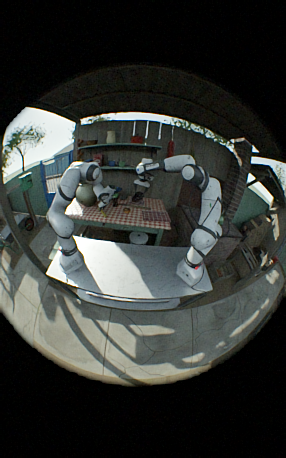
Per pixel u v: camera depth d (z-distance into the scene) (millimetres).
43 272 787
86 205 1197
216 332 496
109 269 642
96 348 426
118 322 785
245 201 1528
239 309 642
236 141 722
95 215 1106
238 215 1771
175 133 999
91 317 770
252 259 955
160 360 335
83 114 792
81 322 675
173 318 840
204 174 403
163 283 590
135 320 829
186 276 608
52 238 1641
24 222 1278
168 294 525
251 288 857
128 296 506
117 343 546
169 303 909
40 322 387
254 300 599
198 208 1623
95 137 1072
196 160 1194
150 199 1577
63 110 437
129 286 561
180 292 532
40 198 1825
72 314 722
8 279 505
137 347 521
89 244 792
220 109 311
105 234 1883
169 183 1463
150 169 625
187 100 403
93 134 1038
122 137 1094
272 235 1170
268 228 1309
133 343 567
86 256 695
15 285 549
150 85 294
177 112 744
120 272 635
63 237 433
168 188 1511
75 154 1205
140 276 625
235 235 1087
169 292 537
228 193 1247
